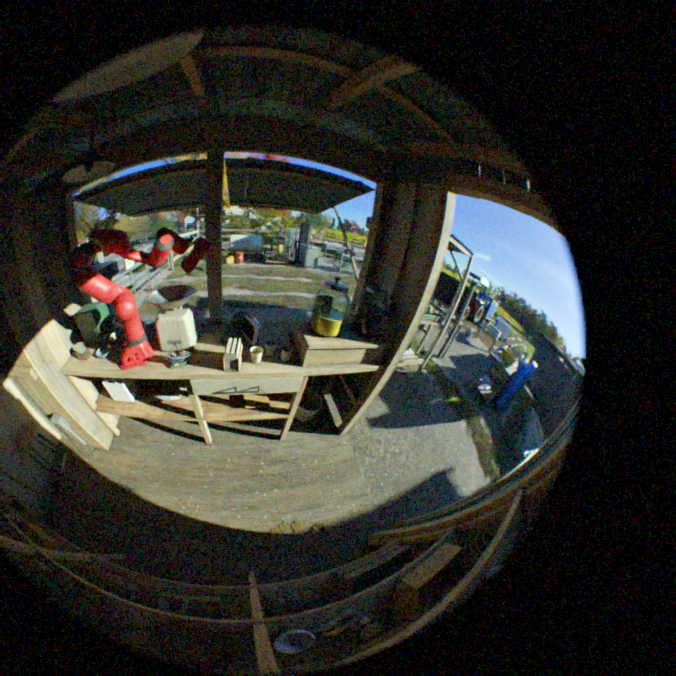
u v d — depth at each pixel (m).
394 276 0.944
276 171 0.839
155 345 1.048
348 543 0.767
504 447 0.821
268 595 0.348
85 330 0.946
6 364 0.476
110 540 0.586
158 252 0.718
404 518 0.811
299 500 1.101
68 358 0.871
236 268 5.904
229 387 0.969
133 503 0.912
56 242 0.592
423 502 0.866
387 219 0.865
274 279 5.065
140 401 1.230
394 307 0.985
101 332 0.999
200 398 1.322
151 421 1.546
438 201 0.411
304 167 0.766
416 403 1.821
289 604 0.265
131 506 0.887
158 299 0.925
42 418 0.894
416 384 2.091
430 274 0.618
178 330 0.932
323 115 0.380
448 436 1.358
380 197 0.782
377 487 1.110
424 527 0.406
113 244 0.554
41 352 0.613
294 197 1.342
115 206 1.054
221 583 0.542
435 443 1.333
